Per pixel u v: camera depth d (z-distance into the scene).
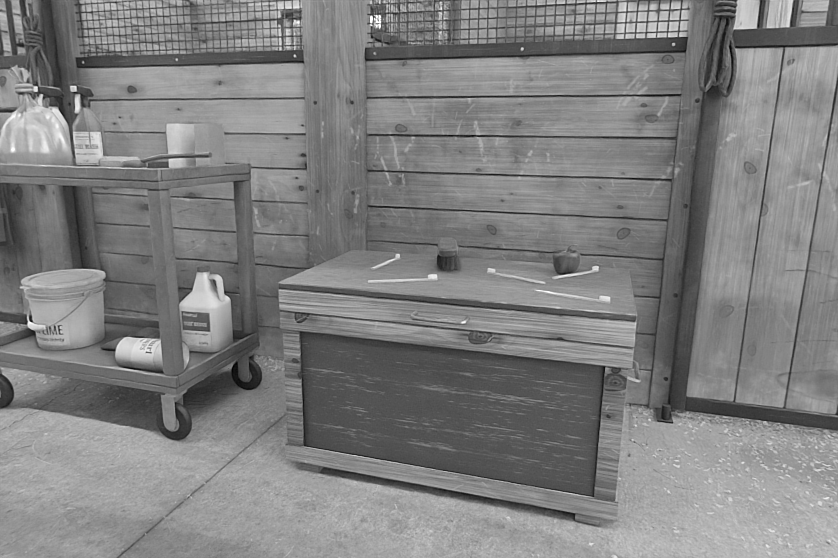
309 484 1.623
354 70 2.161
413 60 2.111
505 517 1.485
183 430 1.822
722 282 1.891
